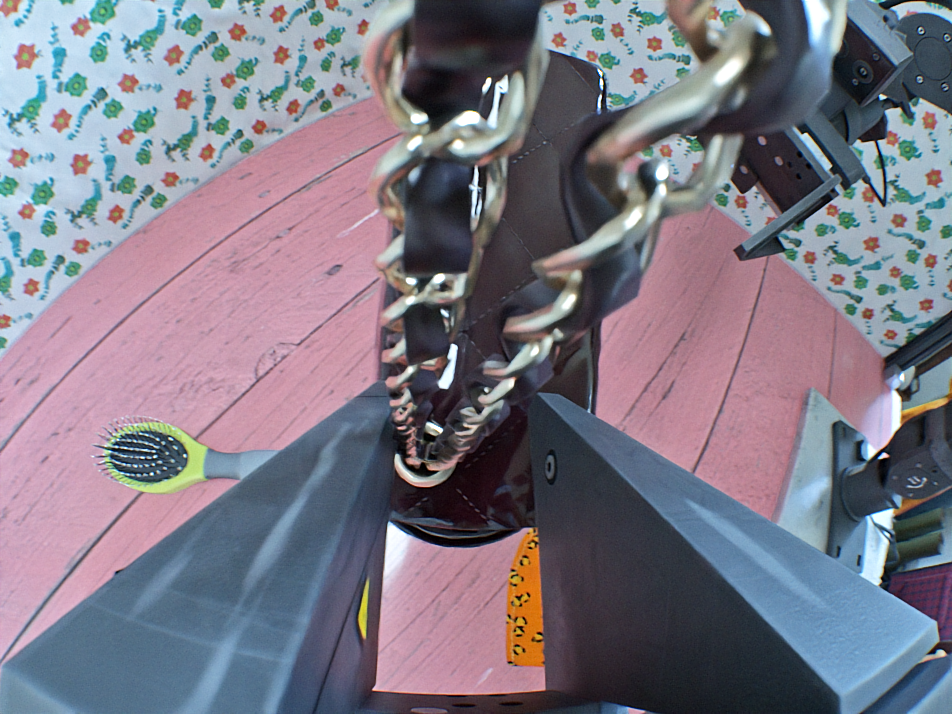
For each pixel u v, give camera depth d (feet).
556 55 0.381
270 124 1.632
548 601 0.248
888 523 1.084
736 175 0.695
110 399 1.024
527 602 0.920
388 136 1.808
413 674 0.802
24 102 0.637
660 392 1.274
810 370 1.417
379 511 0.223
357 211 1.523
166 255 1.328
